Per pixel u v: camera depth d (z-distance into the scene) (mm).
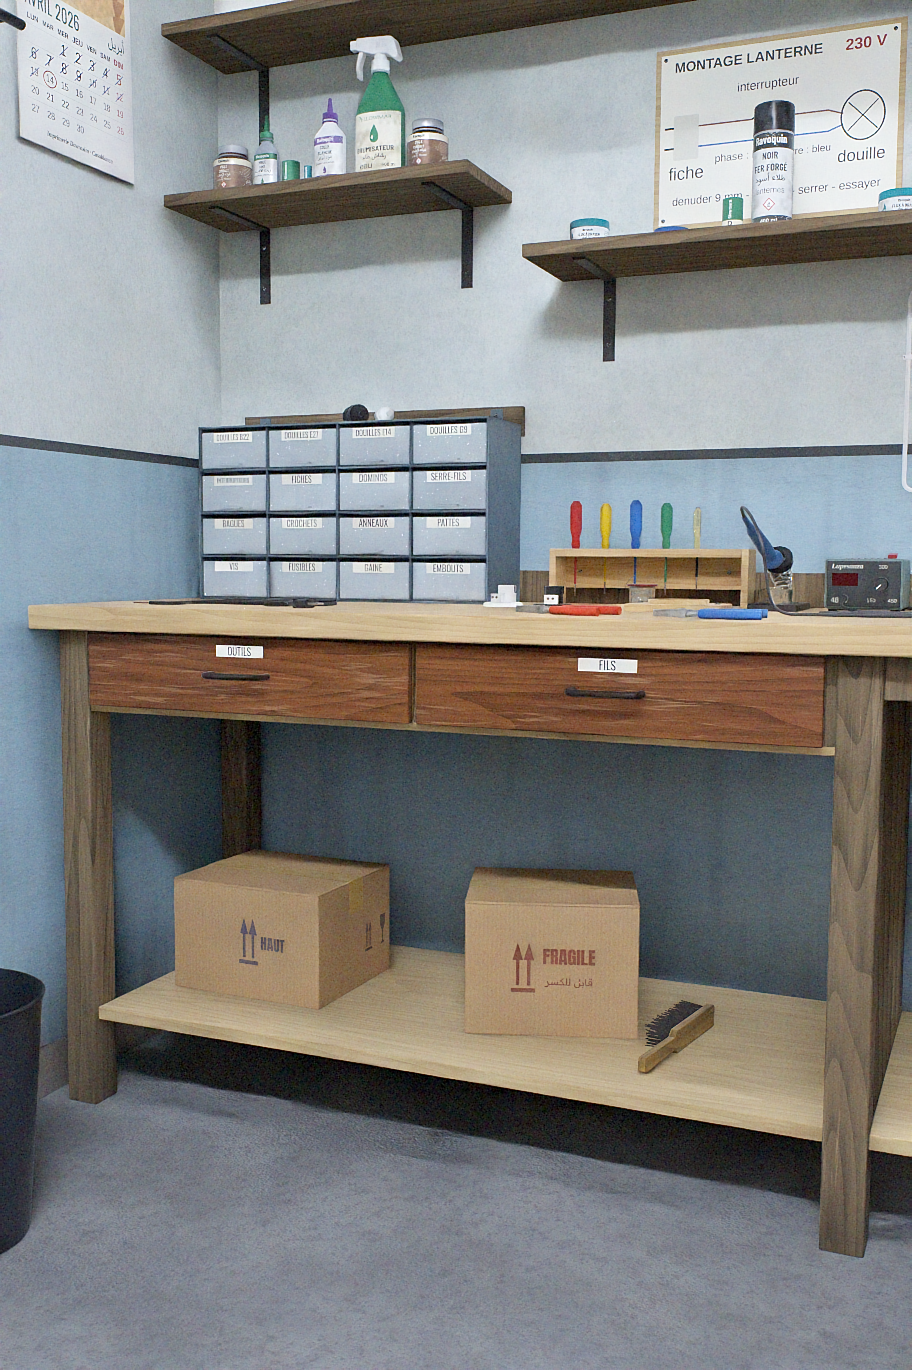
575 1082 1969
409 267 2569
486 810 2598
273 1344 1601
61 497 2312
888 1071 2019
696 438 2381
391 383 2603
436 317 2555
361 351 2623
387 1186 2006
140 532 2523
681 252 2208
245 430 2586
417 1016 2249
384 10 2365
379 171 2337
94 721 2247
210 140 2683
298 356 2678
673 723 1829
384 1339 1613
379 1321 1651
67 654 2240
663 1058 2038
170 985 2403
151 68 2496
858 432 2273
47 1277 1747
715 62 2306
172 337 2592
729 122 2305
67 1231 1866
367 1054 2089
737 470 2357
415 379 2583
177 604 2248
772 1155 2119
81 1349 1589
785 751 1793
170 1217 1908
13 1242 1819
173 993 2359
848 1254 1811
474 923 2150
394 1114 2266
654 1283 1741
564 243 2218
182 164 2599
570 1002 2149
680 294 2371
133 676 2172
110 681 2190
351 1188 1999
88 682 2230
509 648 1913
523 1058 2062
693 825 2441
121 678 2181
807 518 2317
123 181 2433
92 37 2324
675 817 2452
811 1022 2231
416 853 2665
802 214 2271
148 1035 2608
